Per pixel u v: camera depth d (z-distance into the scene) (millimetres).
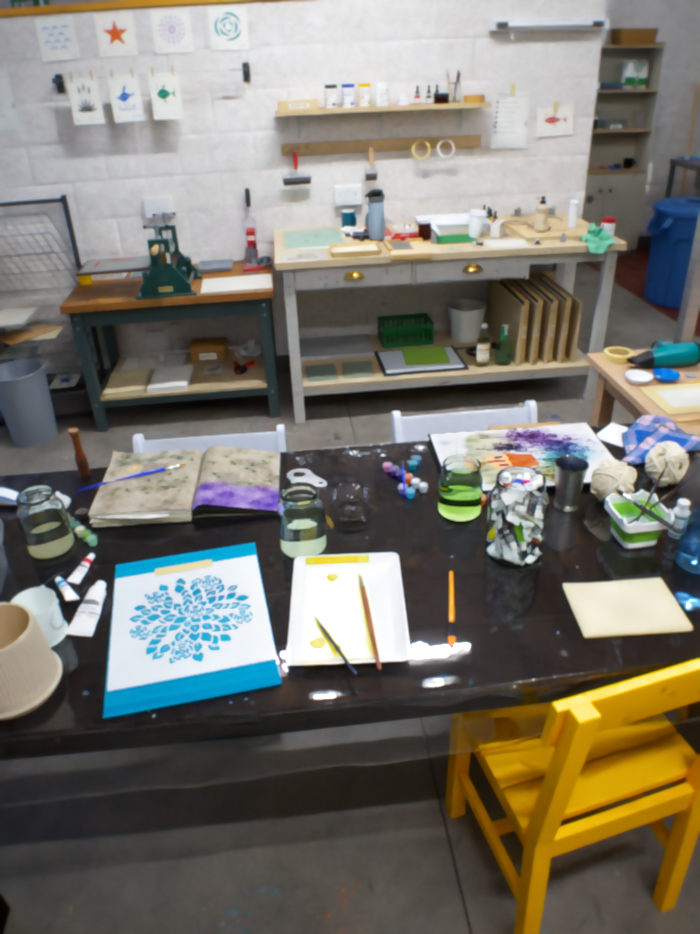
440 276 3415
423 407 3874
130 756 1985
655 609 1341
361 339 4137
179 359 4081
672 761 1403
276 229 3920
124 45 3366
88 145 3589
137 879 1674
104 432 3755
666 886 1518
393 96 3628
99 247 3862
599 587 1404
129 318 3474
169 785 1900
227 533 1623
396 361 3857
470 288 4221
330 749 1987
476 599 1398
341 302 4182
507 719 1514
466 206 3966
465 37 3518
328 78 3554
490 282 4111
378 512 1675
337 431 3665
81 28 3312
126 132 3576
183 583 1464
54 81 3317
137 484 1747
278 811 1824
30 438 3614
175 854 1728
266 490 1740
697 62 5950
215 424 3787
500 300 3950
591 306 5281
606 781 1372
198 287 3535
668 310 5154
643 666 1230
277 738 2025
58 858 1723
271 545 1578
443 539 1574
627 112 6097
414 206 3934
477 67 3596
